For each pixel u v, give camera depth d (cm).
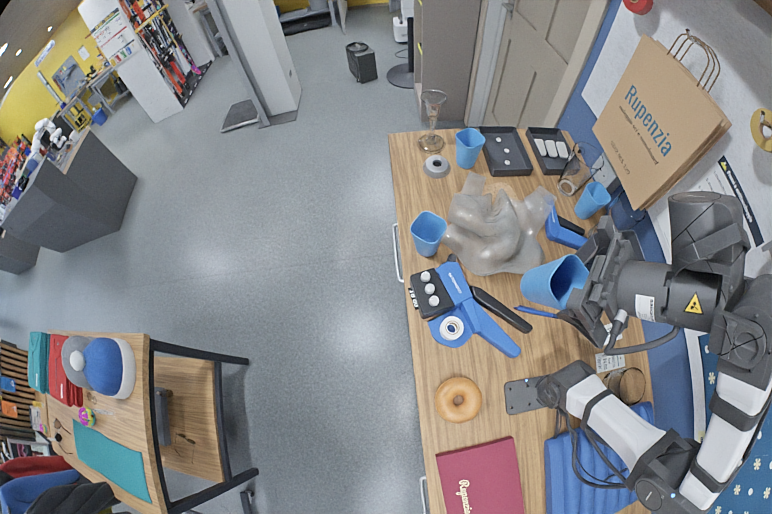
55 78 153.1
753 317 9.3
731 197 11.9
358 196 179.1
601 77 54.7
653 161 40.3
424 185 73.3
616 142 50.0
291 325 151.4
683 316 16.9
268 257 166.2
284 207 178.5
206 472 93.1
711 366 25.6
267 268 163.7
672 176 37.7
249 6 116.5
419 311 60.3
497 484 45.9
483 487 45.9
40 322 148.3
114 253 173.8
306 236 170.3
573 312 25.7
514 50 120.7
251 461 123.3
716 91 23.0
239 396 136.9
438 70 158.7
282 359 144.7
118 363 58.5
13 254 128.4
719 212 12.1
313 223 173.3
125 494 47.1
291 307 155.0
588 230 67.8
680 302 17.0
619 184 61.8
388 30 265.9
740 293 12.9
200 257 168.1
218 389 110.6
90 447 51.3
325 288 158.5
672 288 17.9
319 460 125.2
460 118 200.6
